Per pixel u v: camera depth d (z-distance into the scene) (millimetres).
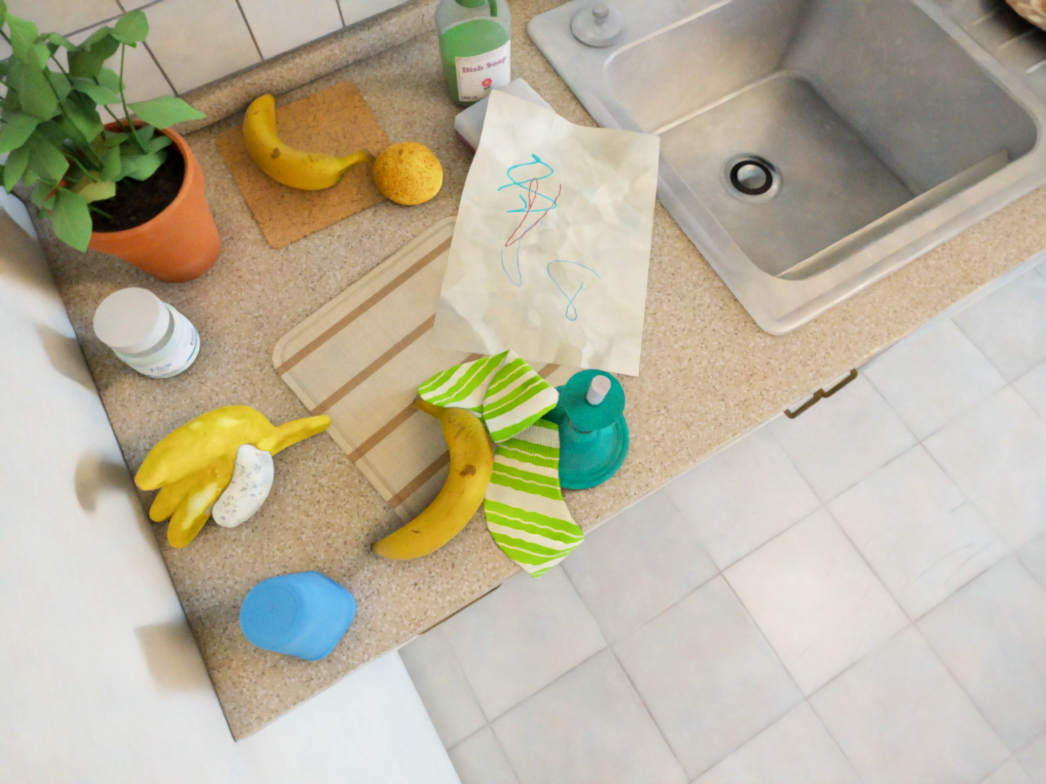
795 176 918
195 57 670
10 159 469
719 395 623
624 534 1463
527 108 686
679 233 686
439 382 619
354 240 681
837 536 1464
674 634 1390
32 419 485
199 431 502
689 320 650
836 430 1551
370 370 627
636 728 1327
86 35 599
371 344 636
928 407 1573
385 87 753
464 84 708
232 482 558
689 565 1440
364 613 552
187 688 494
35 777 317
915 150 885
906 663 1372
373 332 641
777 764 1305
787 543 1458
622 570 1436
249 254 674
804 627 1396
